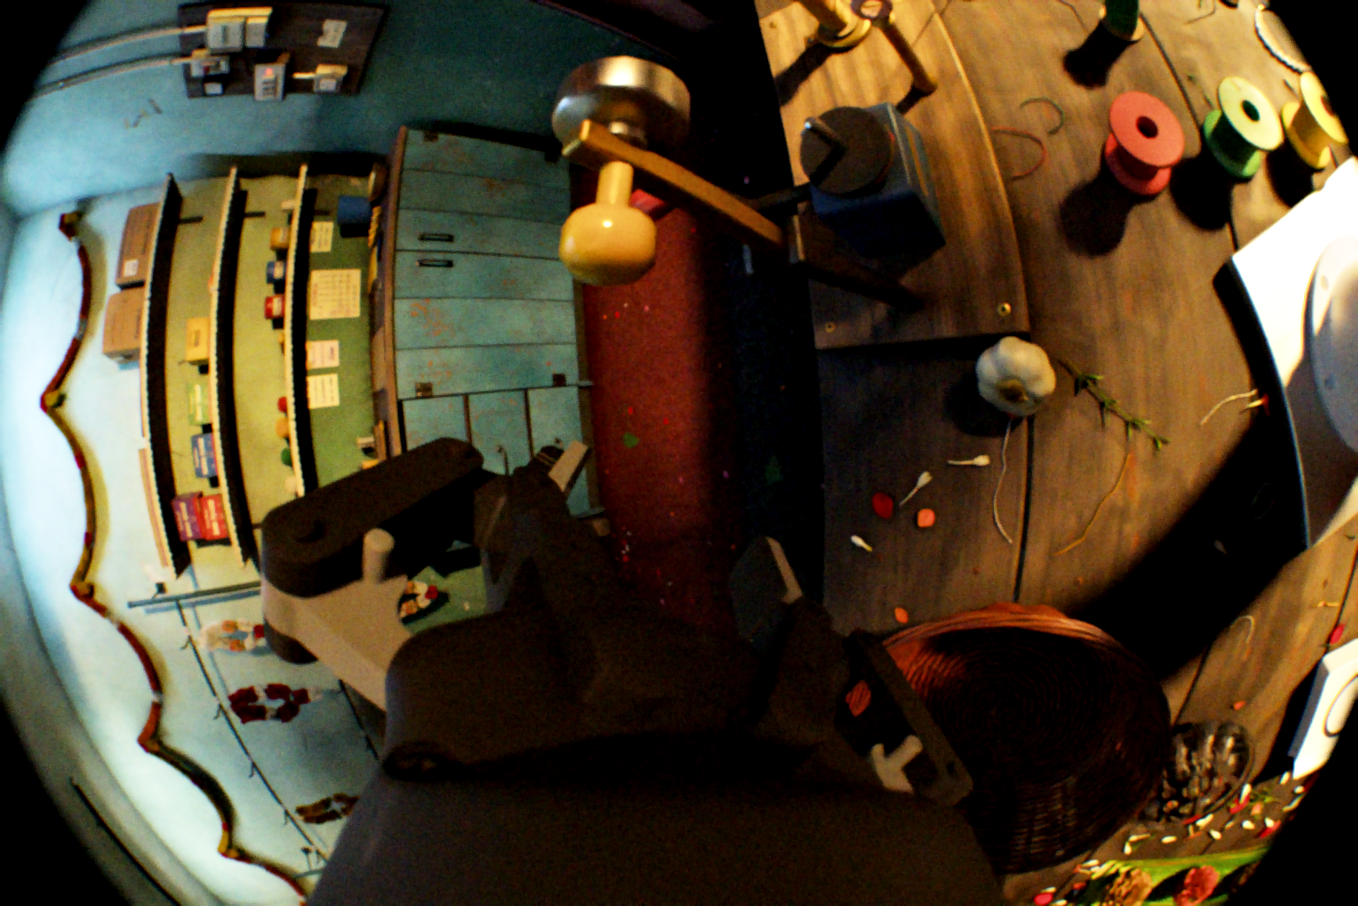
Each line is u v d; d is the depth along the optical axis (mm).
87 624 493
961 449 258
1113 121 114
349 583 53
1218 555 120
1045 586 216
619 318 1628
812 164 208
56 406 475
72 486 539
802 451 1157
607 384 1721
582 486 1730
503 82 1111
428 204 1261
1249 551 100
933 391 268
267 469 1241
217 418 955
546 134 1503
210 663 941
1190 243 121
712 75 1169
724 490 1367
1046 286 202
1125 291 164
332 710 1306
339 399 1462
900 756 69
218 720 893
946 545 269
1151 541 161
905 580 292
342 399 1471
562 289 1656
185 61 353
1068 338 197
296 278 1292
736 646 82
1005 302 210
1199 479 135
